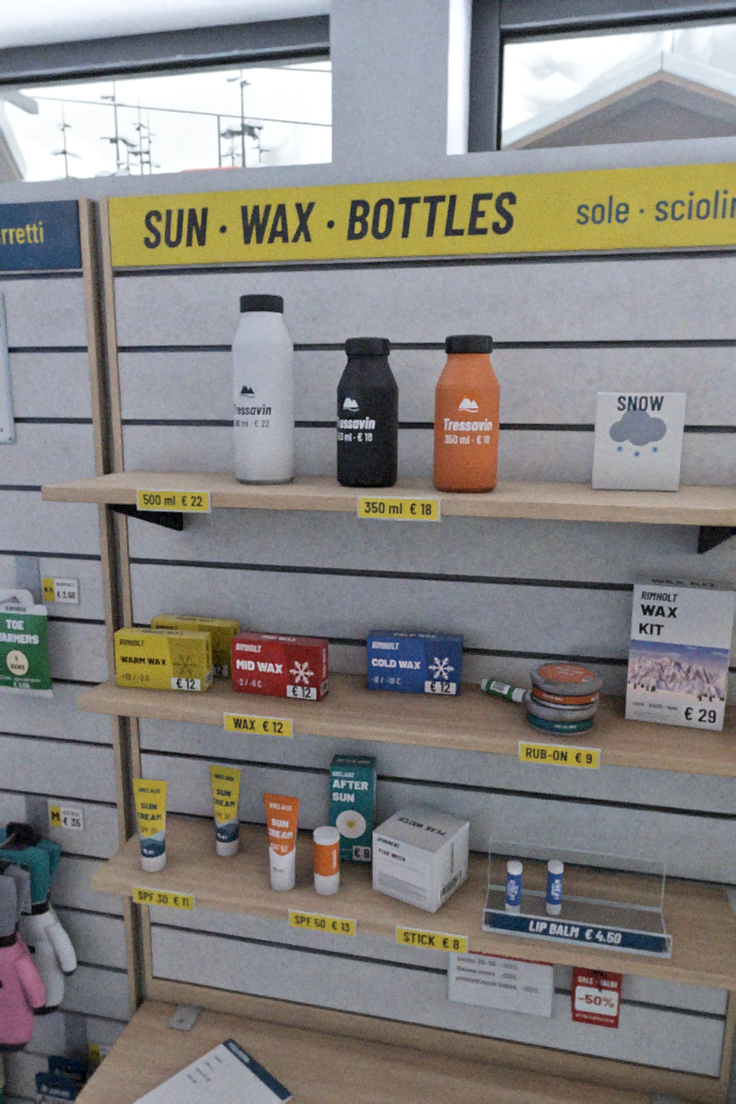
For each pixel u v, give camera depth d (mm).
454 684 1054
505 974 1178
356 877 1102
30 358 1164
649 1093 1164
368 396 916
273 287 1064
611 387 992
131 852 1160
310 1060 1219
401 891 1048
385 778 1175
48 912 1278
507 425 1040
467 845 1088
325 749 1178
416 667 1059
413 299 1026
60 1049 1409
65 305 1136
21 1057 1434
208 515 1148
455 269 1007
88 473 1179
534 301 993
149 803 1102
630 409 908
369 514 863
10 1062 1442
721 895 1065
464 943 982
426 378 1041
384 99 1005
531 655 1092
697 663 942
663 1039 1145
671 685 957
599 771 1090
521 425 1036
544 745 910
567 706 926
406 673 1063
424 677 1059
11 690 1241
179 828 1225
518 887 1005
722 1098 1141
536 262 994
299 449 1098
